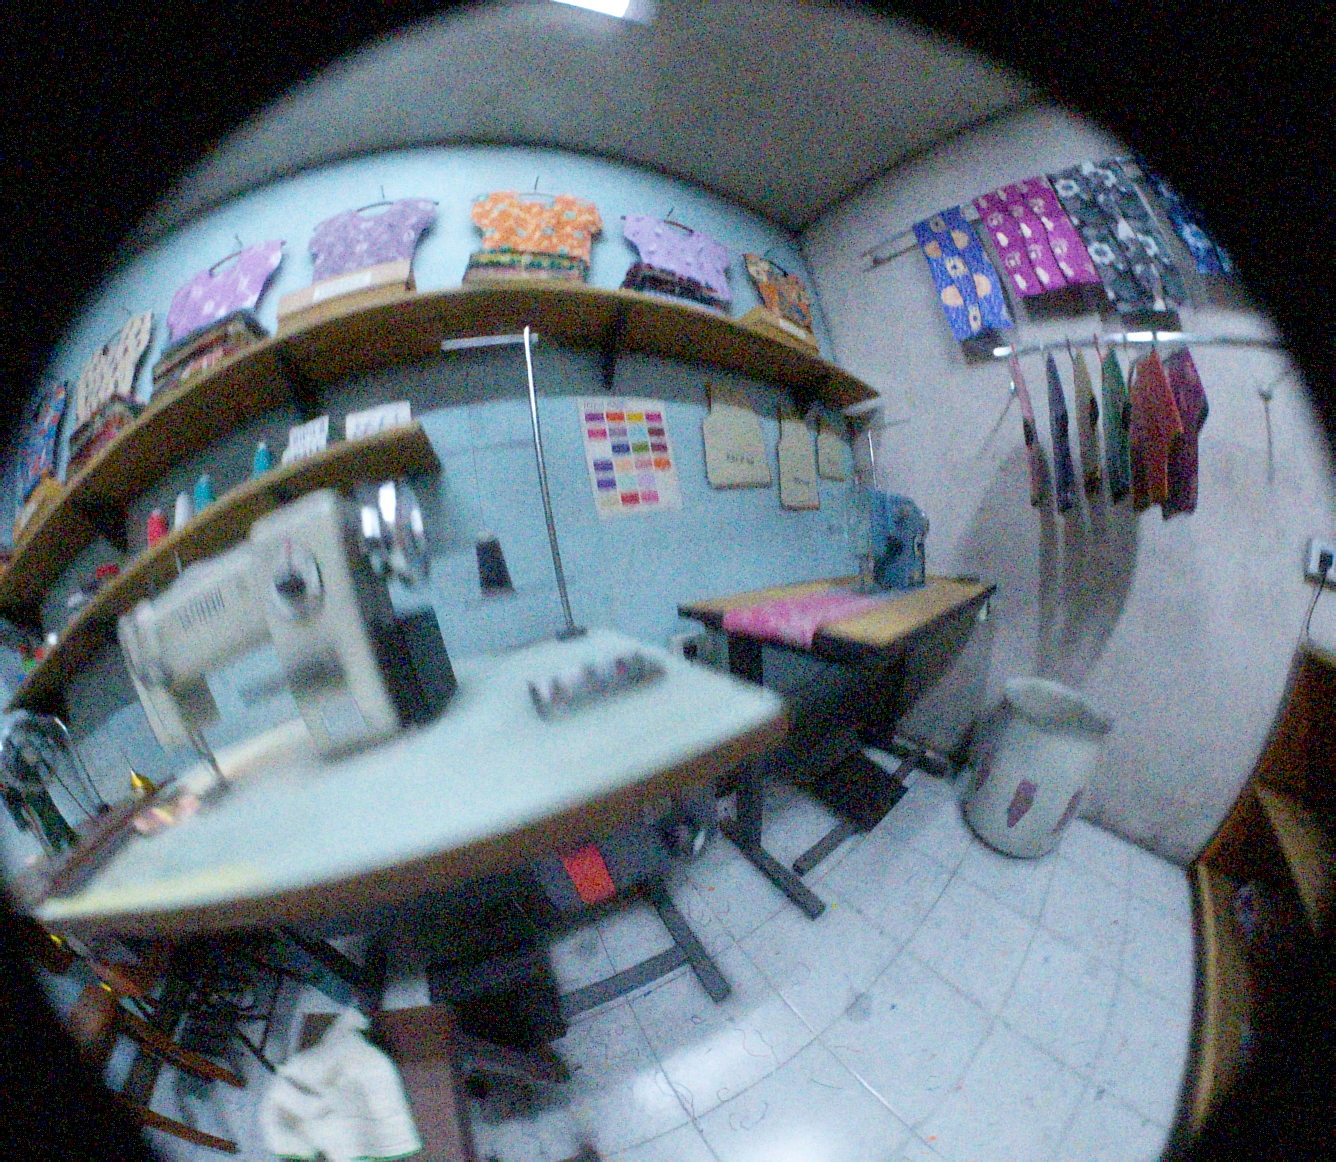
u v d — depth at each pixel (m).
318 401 0.282
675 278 0.391
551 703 0.270
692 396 0.689
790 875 0.734
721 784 1.126
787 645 0.512
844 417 0.967
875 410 0.858
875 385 0.799
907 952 0.466
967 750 0.950
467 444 0.499
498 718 0.265
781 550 0.973
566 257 0.294
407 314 0.237
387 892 0.113
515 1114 0.228
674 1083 0.321
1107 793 0.412
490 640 0.648
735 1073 0.328
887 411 0.819
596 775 0.173
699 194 0.374
